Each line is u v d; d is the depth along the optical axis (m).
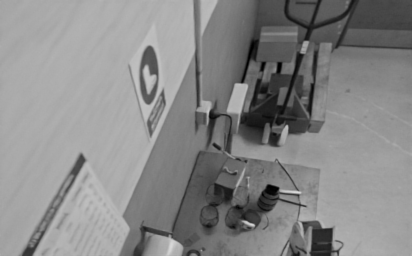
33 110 0.306
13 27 0.261
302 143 2.333
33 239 0.350
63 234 0.410
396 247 1.821
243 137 2.451
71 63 0.348
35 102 0.307
